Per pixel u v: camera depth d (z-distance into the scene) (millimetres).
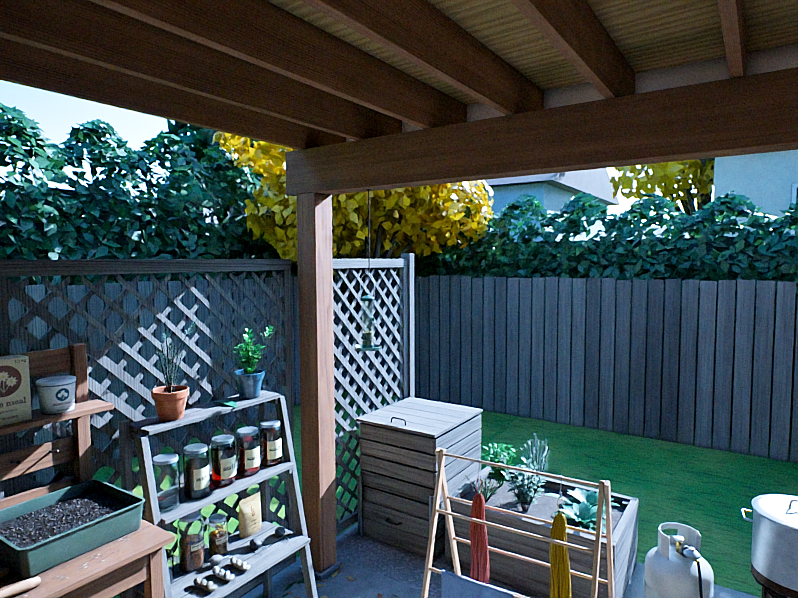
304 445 3031
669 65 2196
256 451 2500
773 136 1735
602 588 2660
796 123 1700
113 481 2209
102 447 4693
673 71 2210
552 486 3378
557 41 1486
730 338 4970
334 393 3341
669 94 1896
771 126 1736
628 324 5466
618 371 5548
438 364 6769
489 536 2998
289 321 2983
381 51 2034
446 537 3159
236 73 2033
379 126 2798
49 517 1812
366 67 2045
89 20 1587
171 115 2253
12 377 1743
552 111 2132
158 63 1772
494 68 2054
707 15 1746
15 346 4115
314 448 2988
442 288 6670
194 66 1883
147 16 1321
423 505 3237
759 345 4847
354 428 3534
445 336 6687
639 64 2183
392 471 3354
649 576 2627
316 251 2901
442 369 6740
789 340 4720
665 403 5315
